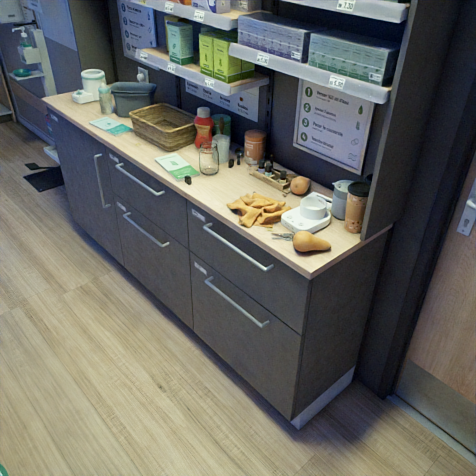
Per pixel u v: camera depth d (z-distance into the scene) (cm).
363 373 211.6
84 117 231.5
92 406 202.9
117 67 267.2
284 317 159.5
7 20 341.5
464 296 164.1
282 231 155.1
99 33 256.2
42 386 210.8
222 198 171.7
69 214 324.0
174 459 184.6
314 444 190.6
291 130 183.3
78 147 241.9
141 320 243.9
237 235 162.0
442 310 173.3
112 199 234.7
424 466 185.0
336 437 193.3
